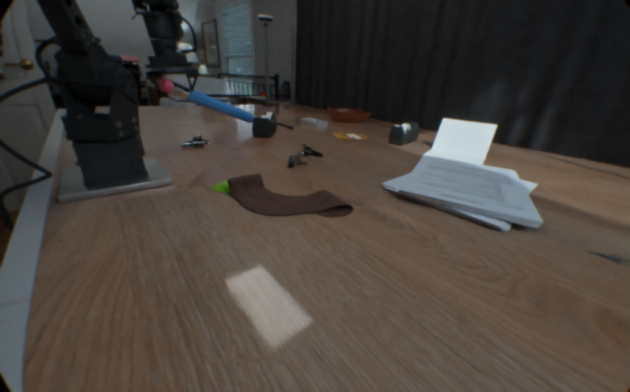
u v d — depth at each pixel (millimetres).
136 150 449
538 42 878
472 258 323
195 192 450
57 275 256
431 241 353
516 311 249
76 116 407
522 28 907
